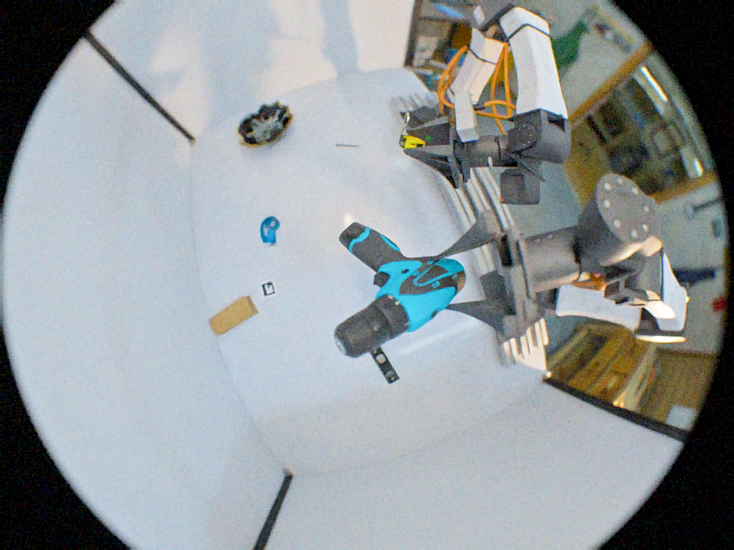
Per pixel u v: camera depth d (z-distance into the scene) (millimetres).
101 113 134
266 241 500
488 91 1548
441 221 540
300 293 521
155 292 336
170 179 449
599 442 158
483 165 295
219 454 296
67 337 88
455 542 138
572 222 1403
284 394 493
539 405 408
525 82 161
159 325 319
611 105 1052
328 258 530
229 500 218
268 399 491
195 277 502
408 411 490
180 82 326
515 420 413
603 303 225
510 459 294
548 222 1398
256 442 438
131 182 288
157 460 147
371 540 194
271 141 506
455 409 489
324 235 536
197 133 563
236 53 345
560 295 309
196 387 352
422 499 288
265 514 262
